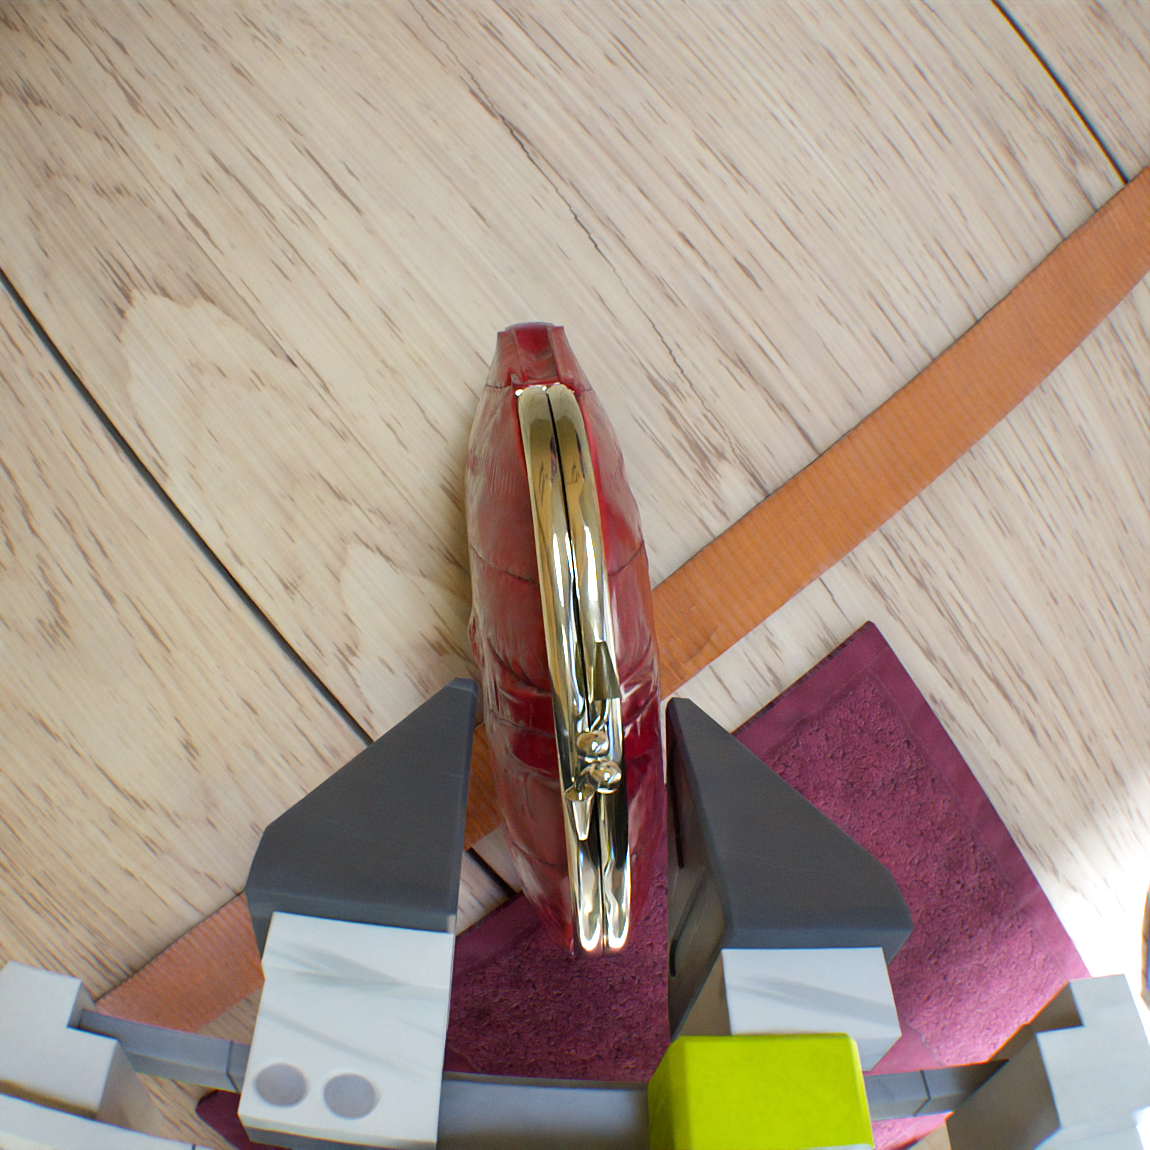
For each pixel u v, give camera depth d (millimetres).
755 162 224
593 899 148
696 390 231
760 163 224
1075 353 235
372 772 133
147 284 219
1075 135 226
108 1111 97
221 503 227
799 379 232
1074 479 240
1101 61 224
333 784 129
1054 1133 90
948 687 245
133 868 239
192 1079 108
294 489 228
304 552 230
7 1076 94
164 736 234
